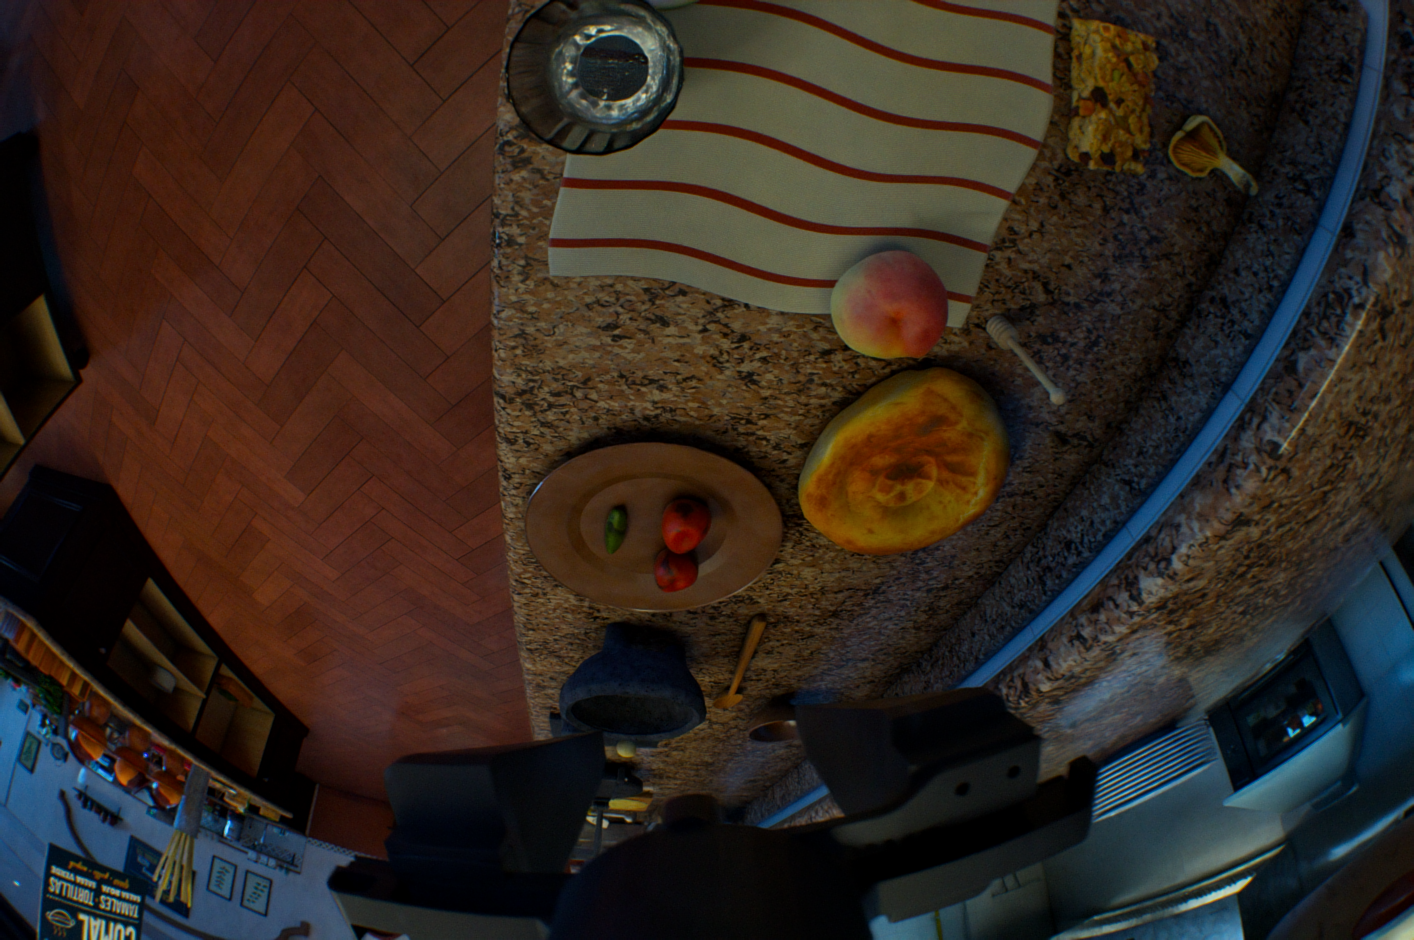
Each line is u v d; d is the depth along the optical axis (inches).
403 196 42.89
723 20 10.02
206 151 34.65
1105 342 16.22
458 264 48.50
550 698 35.23
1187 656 10.93
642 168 12.75
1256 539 6.95
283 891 184.91
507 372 17.10
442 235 46.19
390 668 111.28
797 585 25.88
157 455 63.17
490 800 3.85
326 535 77.16
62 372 42.97
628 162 12.62
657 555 23.48
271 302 48.59
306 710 141.18
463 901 3.39
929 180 12.79
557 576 23.50
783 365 17.22
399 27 31.46
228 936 147.97
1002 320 15.52
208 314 48.08
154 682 86.06
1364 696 45.05
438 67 34.81
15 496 68.93
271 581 87.44
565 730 30.38
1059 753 16.27
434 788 3.85
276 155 37.30
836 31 10.07
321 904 188.99
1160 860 90.00
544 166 12.56
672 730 28.47
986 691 3.96
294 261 45.71
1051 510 22.75
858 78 10.94
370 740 156.35
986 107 11.12
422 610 92.27
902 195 13.17
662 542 22.87
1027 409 18.49
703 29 10.19
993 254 14.26
